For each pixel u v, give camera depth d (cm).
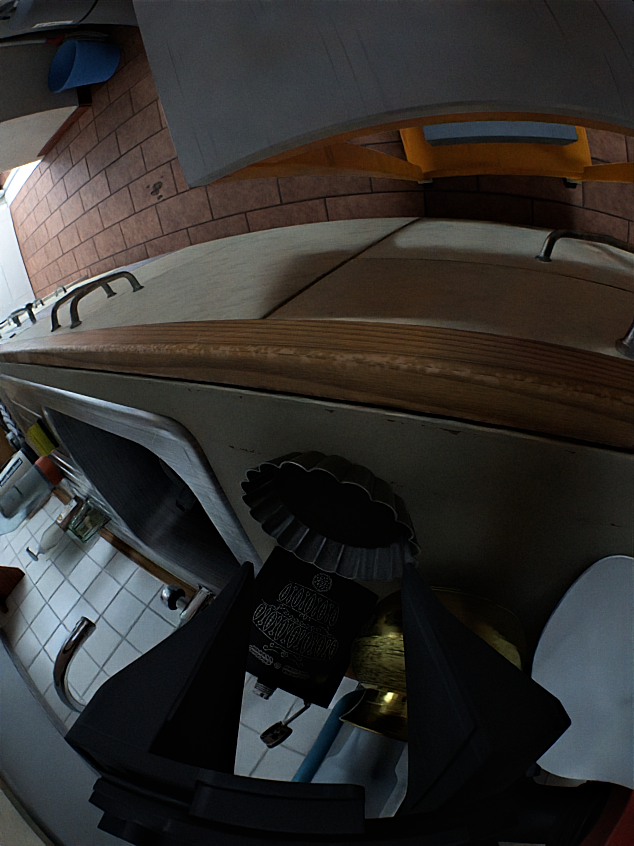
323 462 13.9
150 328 19.1
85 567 72.4
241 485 17.0
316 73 7.7
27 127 65.0
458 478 12.4
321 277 29.0
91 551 76.7
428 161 50.9
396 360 10.8
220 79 8.8
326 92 8.3
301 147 12.3
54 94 59.7
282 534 19.9
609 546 10.3
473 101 6.5
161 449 23.1
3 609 58.0
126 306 38.1
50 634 55.4
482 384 9.6
